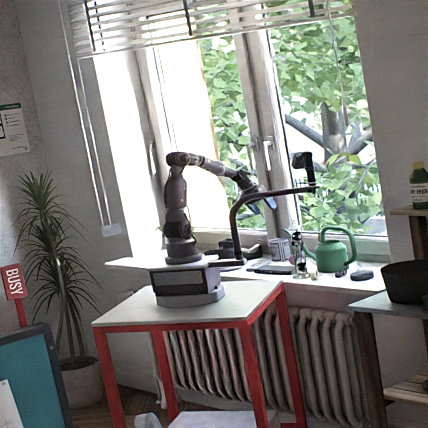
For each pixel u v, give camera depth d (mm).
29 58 4912
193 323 3317
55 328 5090
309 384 3852
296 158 3440
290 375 3819
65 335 5131
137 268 4474
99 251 4907
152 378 4848
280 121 4145
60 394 2194
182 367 4439
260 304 3436
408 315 3049
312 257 3957
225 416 3800
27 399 2141
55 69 4775
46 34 4755
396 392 3296
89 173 4795
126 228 4695
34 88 4948
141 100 4721
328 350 3730
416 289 3103
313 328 3760
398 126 3406
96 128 4659
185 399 4697
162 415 4526
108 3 4283
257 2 3638
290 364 3808
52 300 5075
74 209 4969
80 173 4850
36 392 2156
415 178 3266
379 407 3270
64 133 4860
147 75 4636
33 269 4688
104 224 4816
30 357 2144
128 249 4727
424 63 3260
